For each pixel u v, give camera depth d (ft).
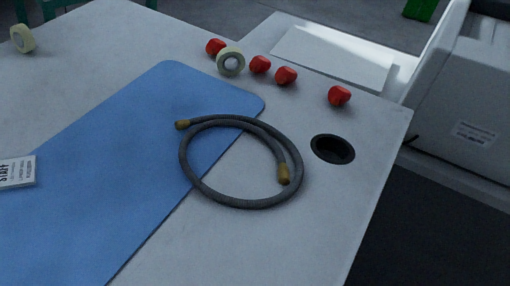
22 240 1.618
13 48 2.673
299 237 1.718
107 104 2.283
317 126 2.265
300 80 2.593
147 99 2.338
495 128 2.467
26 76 2.452
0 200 1.755
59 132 2.091
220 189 1.887
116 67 2.580
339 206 1.854
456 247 2.938
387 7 9.342
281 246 1.681
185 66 2.615
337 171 2.017
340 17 8.812
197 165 1.977
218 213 1.786
